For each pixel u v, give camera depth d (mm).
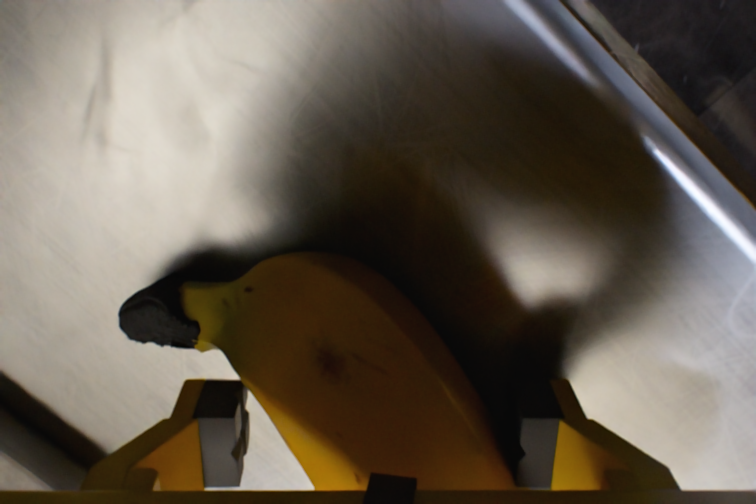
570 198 151
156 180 176
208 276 186
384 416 145
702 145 170
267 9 148
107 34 161
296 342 148
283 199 169
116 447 229
